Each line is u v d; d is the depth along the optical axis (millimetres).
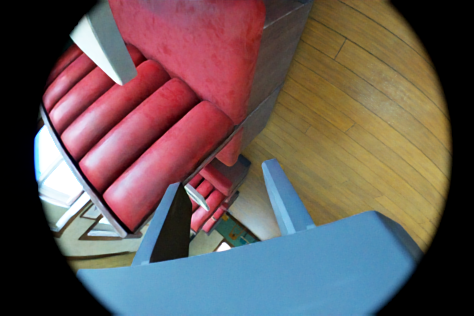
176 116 777
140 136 709
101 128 725
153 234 70
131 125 709
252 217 5004
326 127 1055
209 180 2278
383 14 507
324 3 612
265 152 1781
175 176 680
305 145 1301
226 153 1131
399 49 551
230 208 6827
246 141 1238
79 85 776
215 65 570
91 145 712
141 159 675
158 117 738
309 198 1859
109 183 666
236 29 430
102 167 653
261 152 1838
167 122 759
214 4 413
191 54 604
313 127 1125
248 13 400
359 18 573
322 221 2054
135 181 637
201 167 790
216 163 2155
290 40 709
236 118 780
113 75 260
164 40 648
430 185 806
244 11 397
